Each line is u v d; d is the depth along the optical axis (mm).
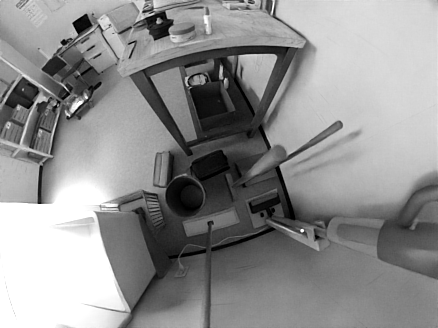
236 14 308
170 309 286
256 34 255
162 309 285
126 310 234
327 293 184
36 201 861
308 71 390
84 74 1561
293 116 617
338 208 434
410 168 133
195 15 310
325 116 408
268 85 533
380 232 122
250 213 934
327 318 120
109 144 1109
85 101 1100
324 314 133
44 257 252
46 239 303
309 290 226
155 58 251
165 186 918
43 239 287
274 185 991
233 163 1039
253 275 419
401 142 149
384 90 155
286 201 957
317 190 576
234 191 831
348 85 256
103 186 1003
